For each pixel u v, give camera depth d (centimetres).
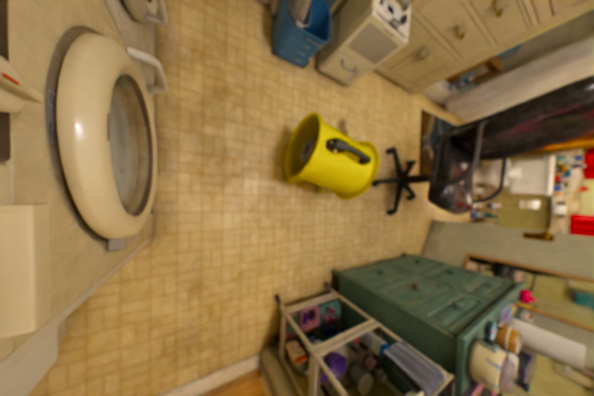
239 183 100.8
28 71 21.4
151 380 84.5
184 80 85.7
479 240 175.6
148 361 83.6
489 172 228.3
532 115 90.4
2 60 15.9
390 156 169.9
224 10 93.0
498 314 88.5
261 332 111.6
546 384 97.2
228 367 102.2
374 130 156.6
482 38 118.9
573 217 214.8
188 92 86.7
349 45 99.0
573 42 189.6
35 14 22.2
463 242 184.2
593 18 180.1
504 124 97.6
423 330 80.5
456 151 125.5
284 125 113.1
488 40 120.3
